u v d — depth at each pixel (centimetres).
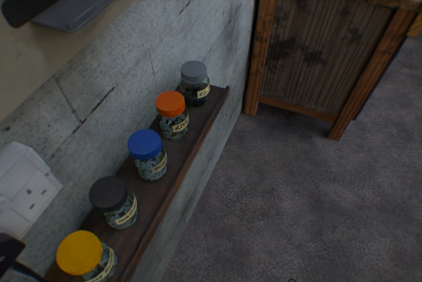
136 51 54.7
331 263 135.4
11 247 32.0
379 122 187.2
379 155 171.7
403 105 196.2
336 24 126.1
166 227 113.3
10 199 32.6
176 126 61.3
